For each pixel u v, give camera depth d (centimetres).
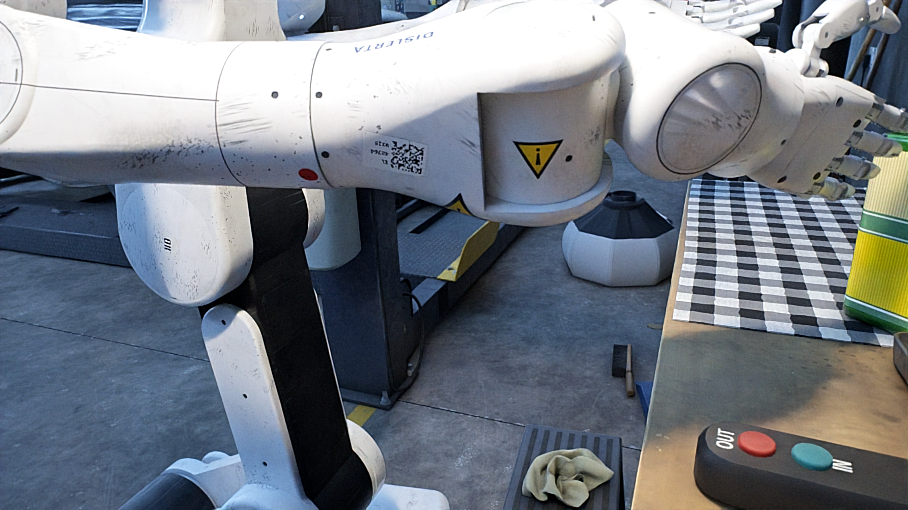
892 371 51.4
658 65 28.7
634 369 221.9
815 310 62.2
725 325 59.9
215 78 31.1
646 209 295.7
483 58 27.3
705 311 62.9
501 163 31.0
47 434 198.6
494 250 320.8
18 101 31.9
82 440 194.9
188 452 187.2
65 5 41.0
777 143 34.1
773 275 70.9
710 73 28.4
